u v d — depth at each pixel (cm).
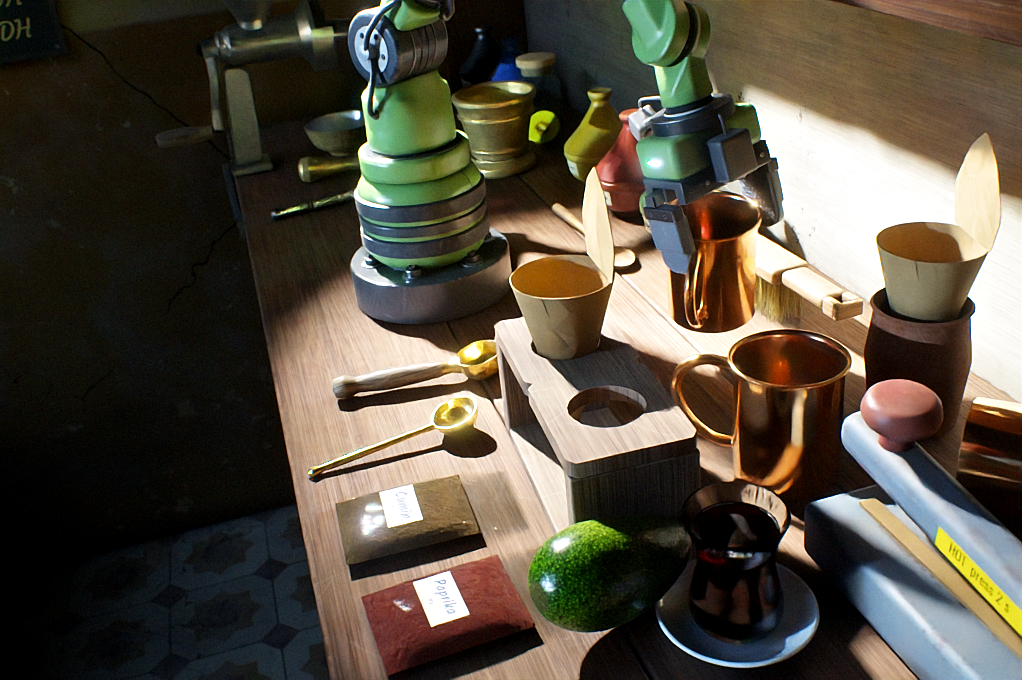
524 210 135.5
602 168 127.8
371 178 106.1
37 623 199.6
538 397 72.8
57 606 203.5
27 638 196.1
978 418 69.6
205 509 220.1
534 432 85.8
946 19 58.4
